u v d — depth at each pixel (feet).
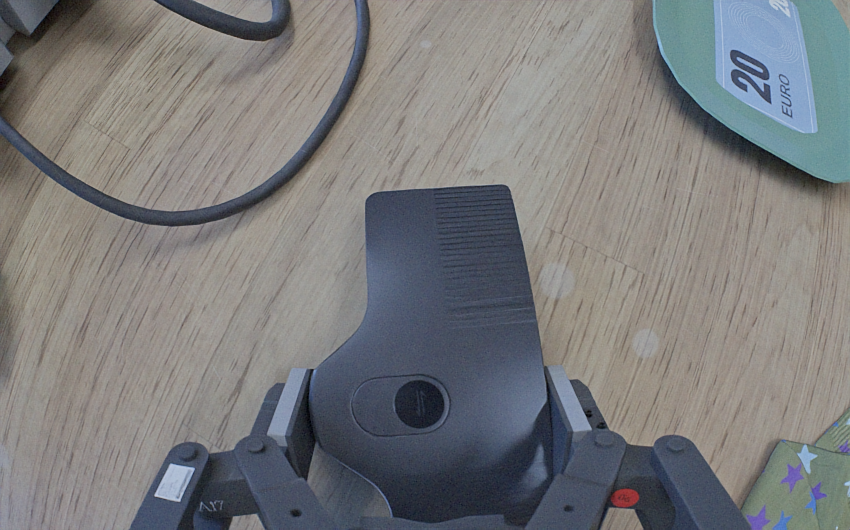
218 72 0.684
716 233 0.683
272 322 0.575
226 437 0.520
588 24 0.788
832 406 0.611
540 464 0.455
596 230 0.662
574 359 0.602
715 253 0.672
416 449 0.446
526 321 0.503
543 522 0.291
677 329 0.628
